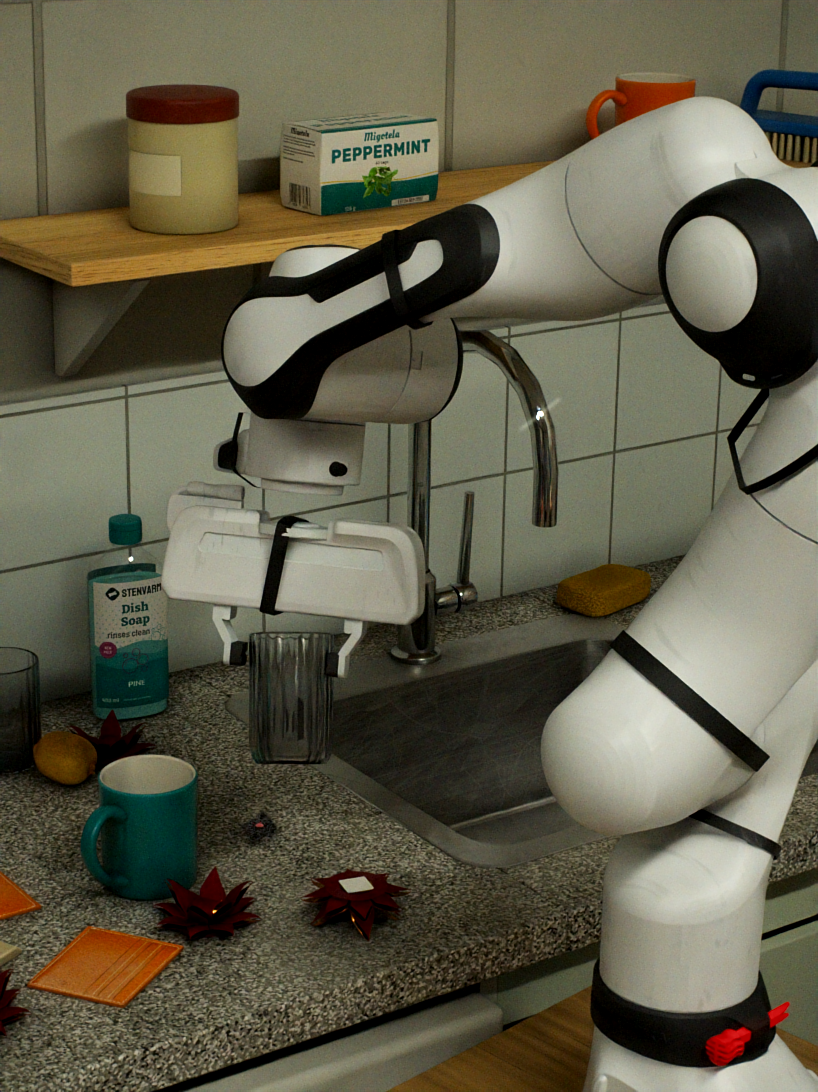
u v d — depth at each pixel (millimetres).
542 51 2398
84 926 1840
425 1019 1830
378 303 1573
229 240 2032
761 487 1417
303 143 2133
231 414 2295
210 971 1776
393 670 2347
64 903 1875
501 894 1901
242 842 1984
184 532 1801
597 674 1506
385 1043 1796
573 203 1496
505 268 1526
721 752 1486
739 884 1571
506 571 2553
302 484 1770
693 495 2681
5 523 2187
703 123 1446
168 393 2248
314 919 1846
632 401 2587
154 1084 1683
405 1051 1799
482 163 2395
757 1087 1586
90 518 2237
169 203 2040
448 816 2386
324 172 2124
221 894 1859
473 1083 1757
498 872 1938
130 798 1847
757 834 1577
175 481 2280
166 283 2225
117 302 2051
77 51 2105
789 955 2070
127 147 2161
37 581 2224
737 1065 1591
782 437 1415
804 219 1352
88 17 2102
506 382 2479
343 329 1591
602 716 1475
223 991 1748
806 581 1435
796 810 2057
